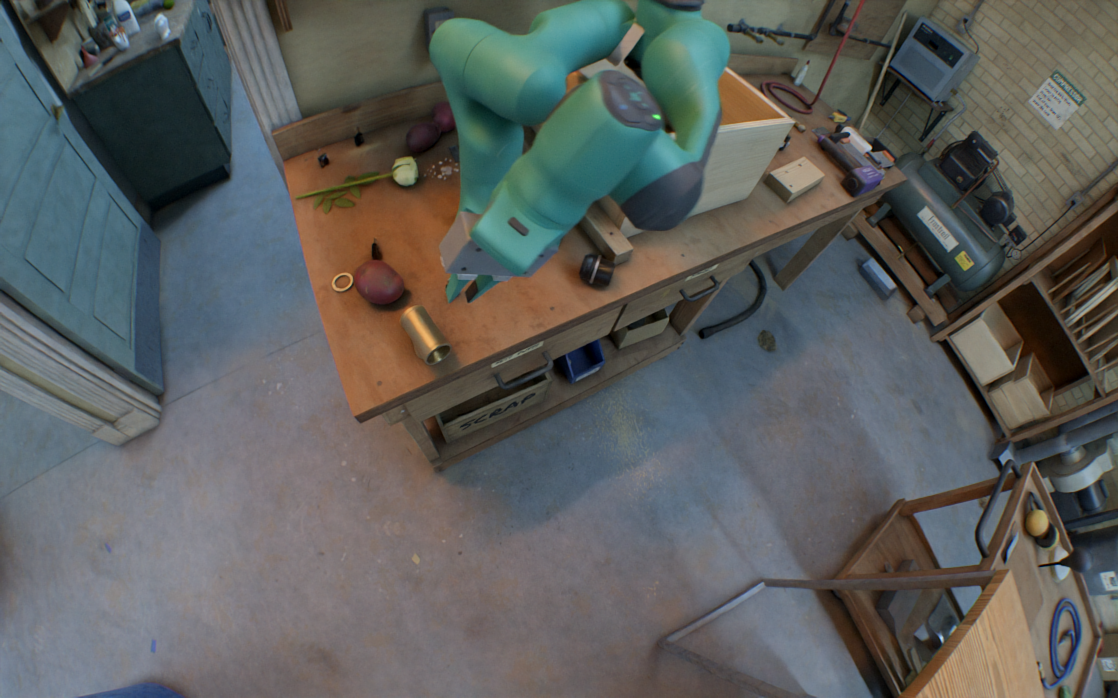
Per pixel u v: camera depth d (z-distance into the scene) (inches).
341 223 30.80
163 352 57.56
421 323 24.73
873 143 49.88
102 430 44.26
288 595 45.71
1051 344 62.36
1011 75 49.74
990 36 49.37
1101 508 46.61
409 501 54.12
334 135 34.57
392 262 29.62
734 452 63.07
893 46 59.88
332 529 50.76
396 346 26.68
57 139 34.51
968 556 57.81
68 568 38.38
